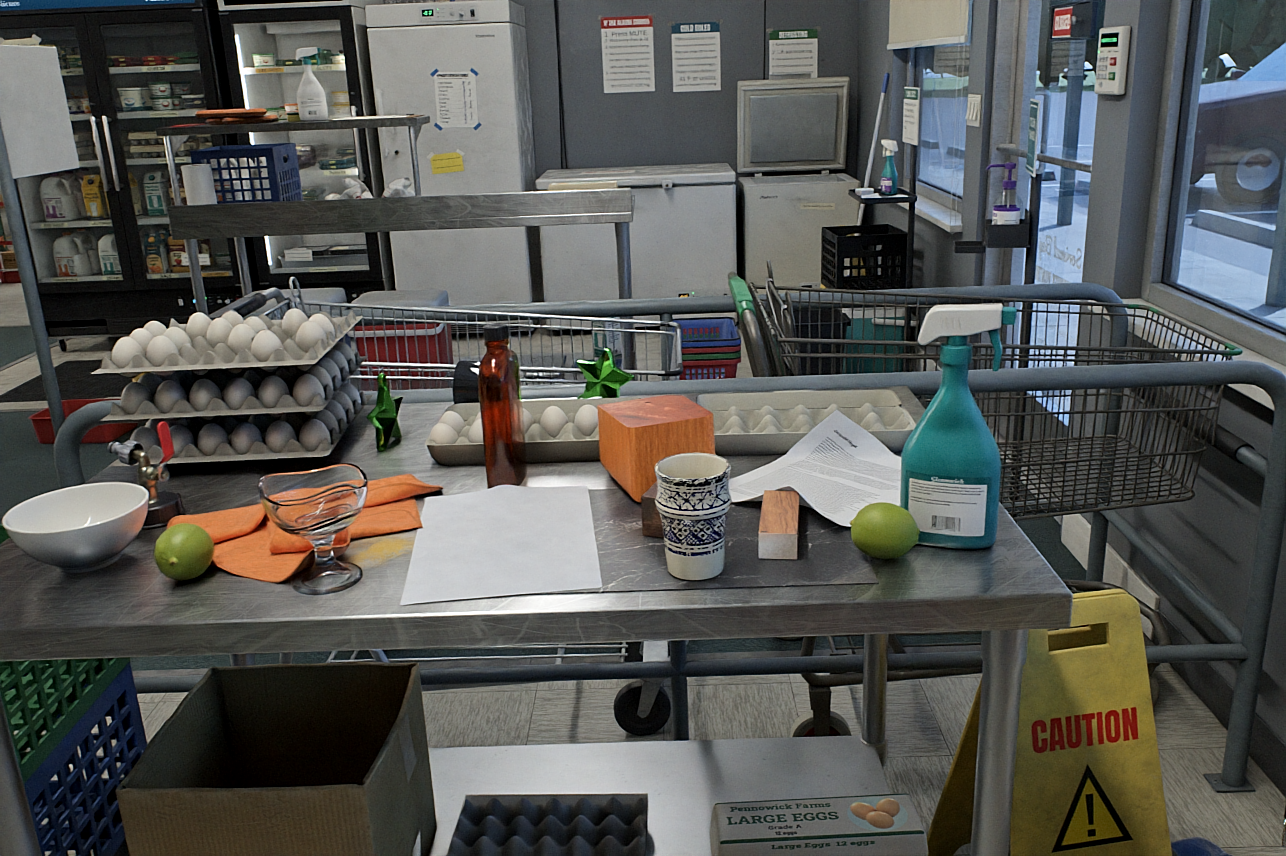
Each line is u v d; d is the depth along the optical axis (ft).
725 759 6.314
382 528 4.248
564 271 19.689
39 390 17.799
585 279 19.732
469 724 8.149
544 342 19.690
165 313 19.921
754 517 4.269
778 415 5.205
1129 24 8.930
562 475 4.815
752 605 3.597
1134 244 9.319
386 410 5.199
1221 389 6.883
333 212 13.765
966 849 6.654
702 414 4.477
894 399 5.393
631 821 5.662
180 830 4.676
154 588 3.883
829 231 16.615
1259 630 6.725
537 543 4.108
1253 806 6.927
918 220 16.472
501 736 7.985
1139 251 9.337
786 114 20.501
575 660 8.959
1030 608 3.591
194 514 4.543
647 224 19.416
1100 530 9.154
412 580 3.854
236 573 3.948
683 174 19.143
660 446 4.405
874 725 6.350
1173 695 8.152
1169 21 8.733
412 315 8.618
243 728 5.664
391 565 3.989
